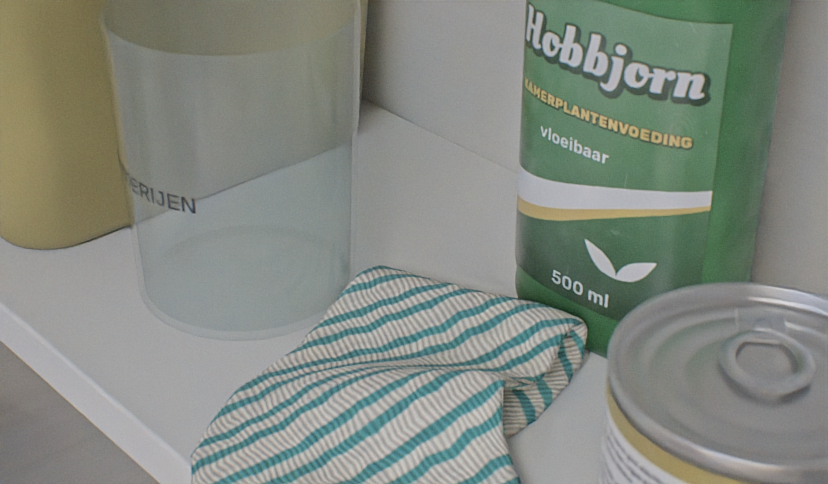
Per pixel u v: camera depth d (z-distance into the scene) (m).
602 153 0.406
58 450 0.838
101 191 0.493
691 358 0.306
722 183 0.397
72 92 0.467
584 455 0.400
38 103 0.461
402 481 0.384
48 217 0.486
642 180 0.400
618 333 0.307
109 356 0.442
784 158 0.451
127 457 0.878
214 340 0.450
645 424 0.282
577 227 0.424
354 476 0.386
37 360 0.459
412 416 0.392
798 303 0.324
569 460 0.398
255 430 0.402
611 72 0.392
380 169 0.555
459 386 0.394
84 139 0.479
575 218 0.423
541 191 0.431
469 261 0.493
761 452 0.278
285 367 0.429
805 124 0.440
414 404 0.394
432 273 0.486
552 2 0.400
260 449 0.394
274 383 0.420
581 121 0.407
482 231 0.512
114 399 0.423
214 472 0.388
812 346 0.310
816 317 0.320
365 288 0.457
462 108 0.565
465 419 0.391
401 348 0.436
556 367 0.433
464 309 0.443
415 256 0.496
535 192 0.434
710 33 0.372
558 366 0.433
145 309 0.466
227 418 0.410
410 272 0.487
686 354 0.307
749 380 0.294
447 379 0.396
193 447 0.403
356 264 0.491
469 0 0.540
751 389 0.296
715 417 0.287
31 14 0.444
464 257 0.496
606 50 0.391
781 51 0.391
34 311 0.465
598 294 0.428
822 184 0.443
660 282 0.413
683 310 0.323
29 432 0.818
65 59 0.460
